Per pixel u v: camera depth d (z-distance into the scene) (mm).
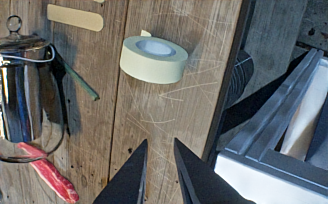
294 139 900
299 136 888
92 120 374
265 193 294
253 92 780
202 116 286
